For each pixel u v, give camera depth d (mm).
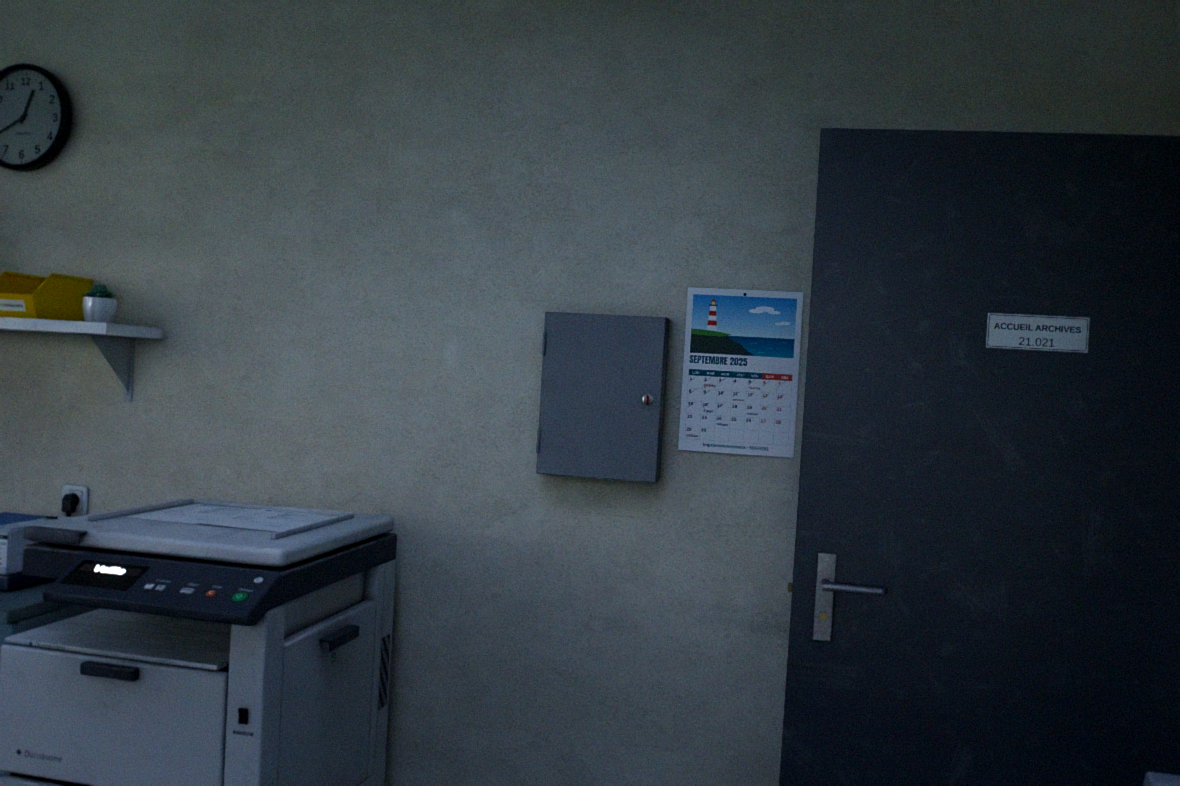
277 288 2811
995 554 2286
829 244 2351
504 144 2690
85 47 2920
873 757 2337
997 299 2283
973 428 2294
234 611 1934
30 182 2955
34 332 2954
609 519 2643
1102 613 2244
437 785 2732
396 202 2746
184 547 2095
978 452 2292
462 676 2717
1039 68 2445
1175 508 2216
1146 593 2227
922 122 2496
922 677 2316
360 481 2768
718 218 2588
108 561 2095
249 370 2827
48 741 2089
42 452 2950
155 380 2881
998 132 2281
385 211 2752
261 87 2818
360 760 2488
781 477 2562
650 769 2625
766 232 2566
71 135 2929
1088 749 2250
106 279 2909
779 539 2563
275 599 2025
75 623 2264
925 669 2315
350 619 2383
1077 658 2254
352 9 2768
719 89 2587
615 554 2640
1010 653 2281
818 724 2359
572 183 2657
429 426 2731
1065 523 2258
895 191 2323
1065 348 2255
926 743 2315
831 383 2351
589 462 2579
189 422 2862
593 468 2578
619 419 2565
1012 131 2457
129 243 2895
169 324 2872
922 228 2313
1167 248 2217
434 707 2732
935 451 2309
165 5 2872
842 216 2345
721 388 2584
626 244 2632
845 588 2283
